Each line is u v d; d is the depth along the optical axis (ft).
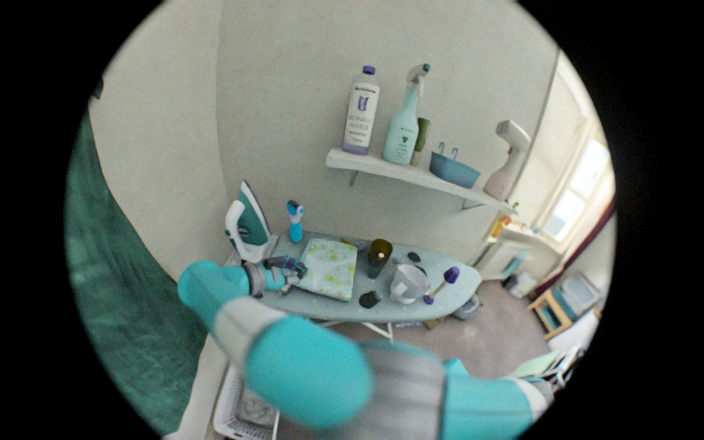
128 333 0.329
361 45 0.955
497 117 1.124
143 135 0.548
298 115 1.397
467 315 3.593
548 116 1.490
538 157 2.195
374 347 0.273
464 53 0.809
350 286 1.371
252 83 1.158
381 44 0.931
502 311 3.742
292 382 0.188
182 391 0.565
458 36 0.710
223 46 0.838
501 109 1.051
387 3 0.638
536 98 0.778
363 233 2.249
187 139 1.030
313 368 0.215
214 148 1.484
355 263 1.646
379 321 1.270
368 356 0.258
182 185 1.115
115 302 0.295
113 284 0.310
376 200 1.938
